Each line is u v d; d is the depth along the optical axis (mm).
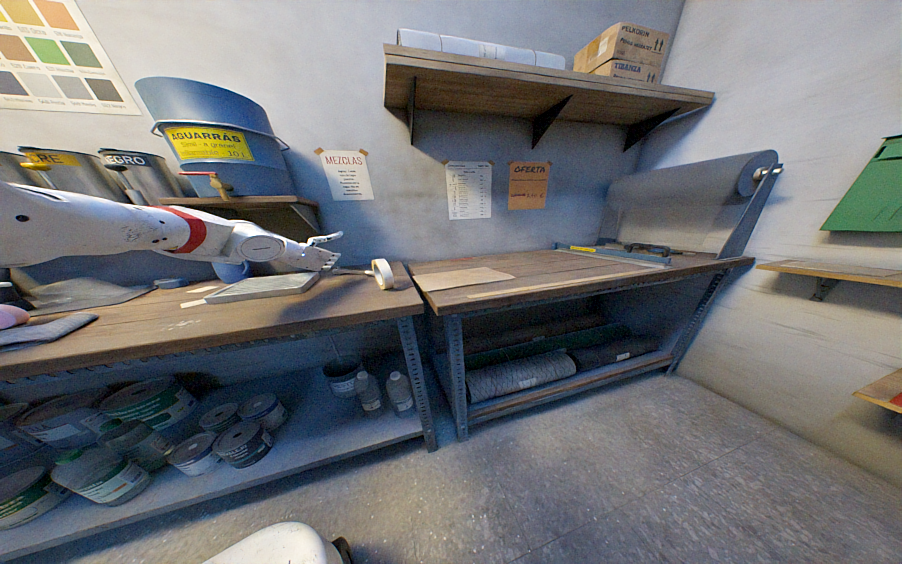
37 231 181
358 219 892
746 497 675
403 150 831
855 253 666
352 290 616
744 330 917
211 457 663
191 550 620
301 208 701
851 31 606
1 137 569
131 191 567
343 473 791
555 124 946
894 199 562
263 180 595
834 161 667
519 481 743
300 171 772
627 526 626
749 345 913
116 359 377
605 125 1010
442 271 845
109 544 639
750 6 744
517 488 724
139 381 931
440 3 686
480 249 1113
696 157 941
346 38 663
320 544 415
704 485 709
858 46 602
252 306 532
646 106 848
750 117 791
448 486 738
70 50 542
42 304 609
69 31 530
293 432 785
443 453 842
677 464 770
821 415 785
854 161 639
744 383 951
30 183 560
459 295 581
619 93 742
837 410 753
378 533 636
